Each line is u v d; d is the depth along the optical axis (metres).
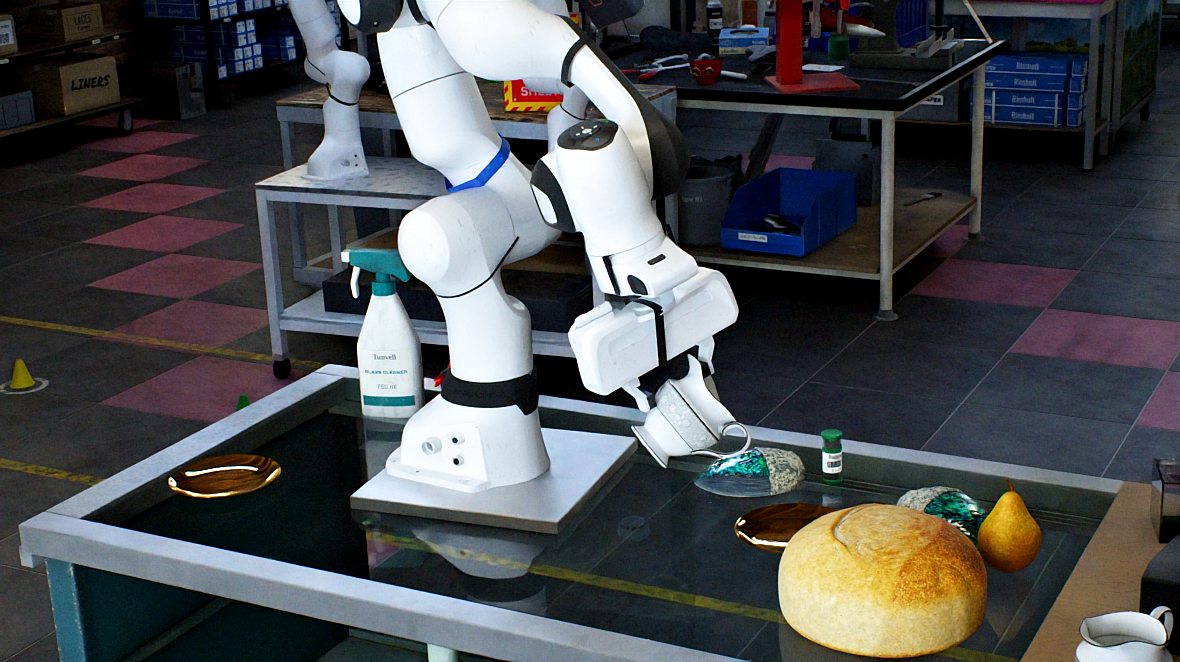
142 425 5.328
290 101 6.047
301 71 11.492
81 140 9.568
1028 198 7.542
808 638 1.903
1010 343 5.732
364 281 5.578
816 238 6.213
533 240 2.266
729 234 6.225
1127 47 8.224
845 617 1.858
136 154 9.160
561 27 2.028
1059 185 7.739
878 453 2.405
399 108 2.234
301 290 6.646
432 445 2.305
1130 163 8.081
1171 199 7.425
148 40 10.636
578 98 5.171
